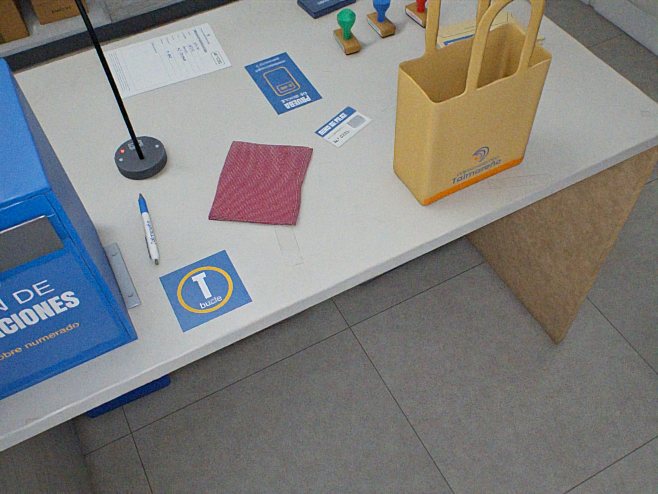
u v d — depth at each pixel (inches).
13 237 24.46
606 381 62.13
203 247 36.61
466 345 65.04
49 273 26.94
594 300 67.55
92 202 39.00
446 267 70.80
